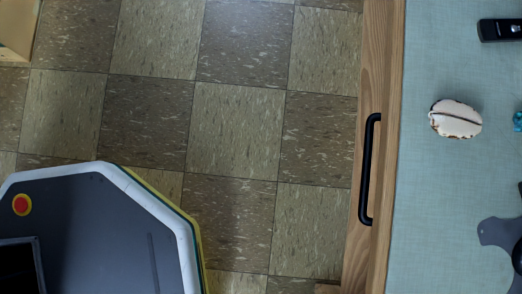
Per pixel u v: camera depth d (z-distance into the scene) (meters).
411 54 0.573
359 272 1.079
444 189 0.557
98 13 1.358
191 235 1.107
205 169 1.316
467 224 0.553
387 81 0.582
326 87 1.342
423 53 0.573
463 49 0.575
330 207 1.310
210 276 1.288
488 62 0.573
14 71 1.339
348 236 1.087
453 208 0.555
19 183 1.049
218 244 1.297
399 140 0.564
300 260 1.295
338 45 1.355
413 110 0.566
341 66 1.349
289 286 1.287
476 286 0.545
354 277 1.077
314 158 1.322
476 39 0.576
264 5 1.365
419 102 0.567
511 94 0.570
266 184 1.314
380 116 0.655
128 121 1.327
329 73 1.347
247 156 1.321
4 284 0.858
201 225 1.301
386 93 0.582
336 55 1.352
